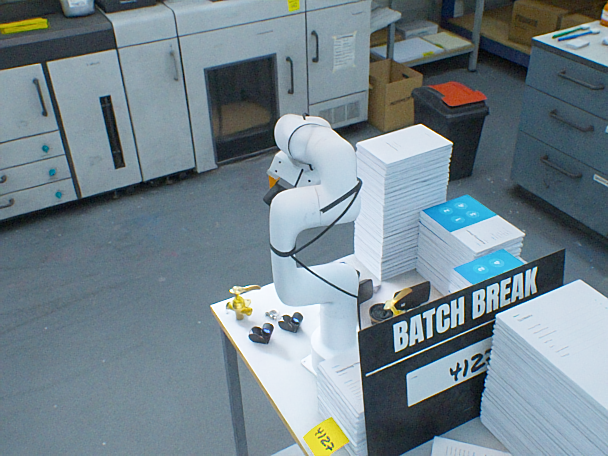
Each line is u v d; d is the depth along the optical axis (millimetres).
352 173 1253
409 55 4927
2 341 2928
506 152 4167
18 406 2626
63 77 3348
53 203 3648
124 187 3848
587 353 1165
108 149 3645
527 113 3470
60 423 2549
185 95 3738
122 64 3455
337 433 1346
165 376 2723
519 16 4904
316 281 1373
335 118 4306
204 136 3887
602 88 3017
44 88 3331
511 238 1604
